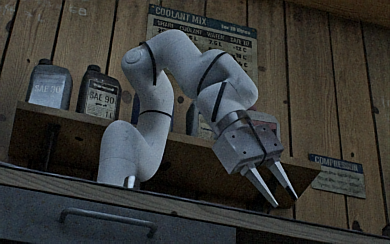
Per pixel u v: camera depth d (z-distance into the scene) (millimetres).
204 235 1215
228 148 1422
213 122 1479
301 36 2461
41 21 2163
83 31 2189
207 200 1977
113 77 2121
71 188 1191
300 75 2354
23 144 1831
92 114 1824
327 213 2072
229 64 1523
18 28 2122
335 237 1291
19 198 1153
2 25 2111
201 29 2336
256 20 2444
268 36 2417
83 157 1868
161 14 2322
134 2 2318
